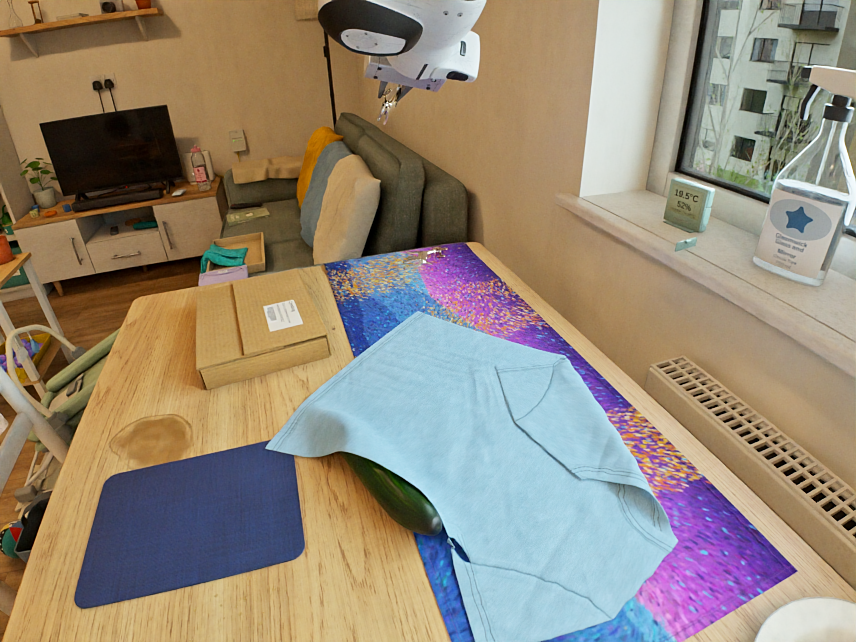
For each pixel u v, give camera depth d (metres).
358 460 0.478
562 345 0.702
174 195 2.472
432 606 0.375
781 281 0.595
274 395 0.617
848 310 0.525
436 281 0.896
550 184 1.023
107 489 0.475
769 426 0.558
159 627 0.353
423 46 0.520
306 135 2.931
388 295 0.851
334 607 0.375
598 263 0.913
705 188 0.717
